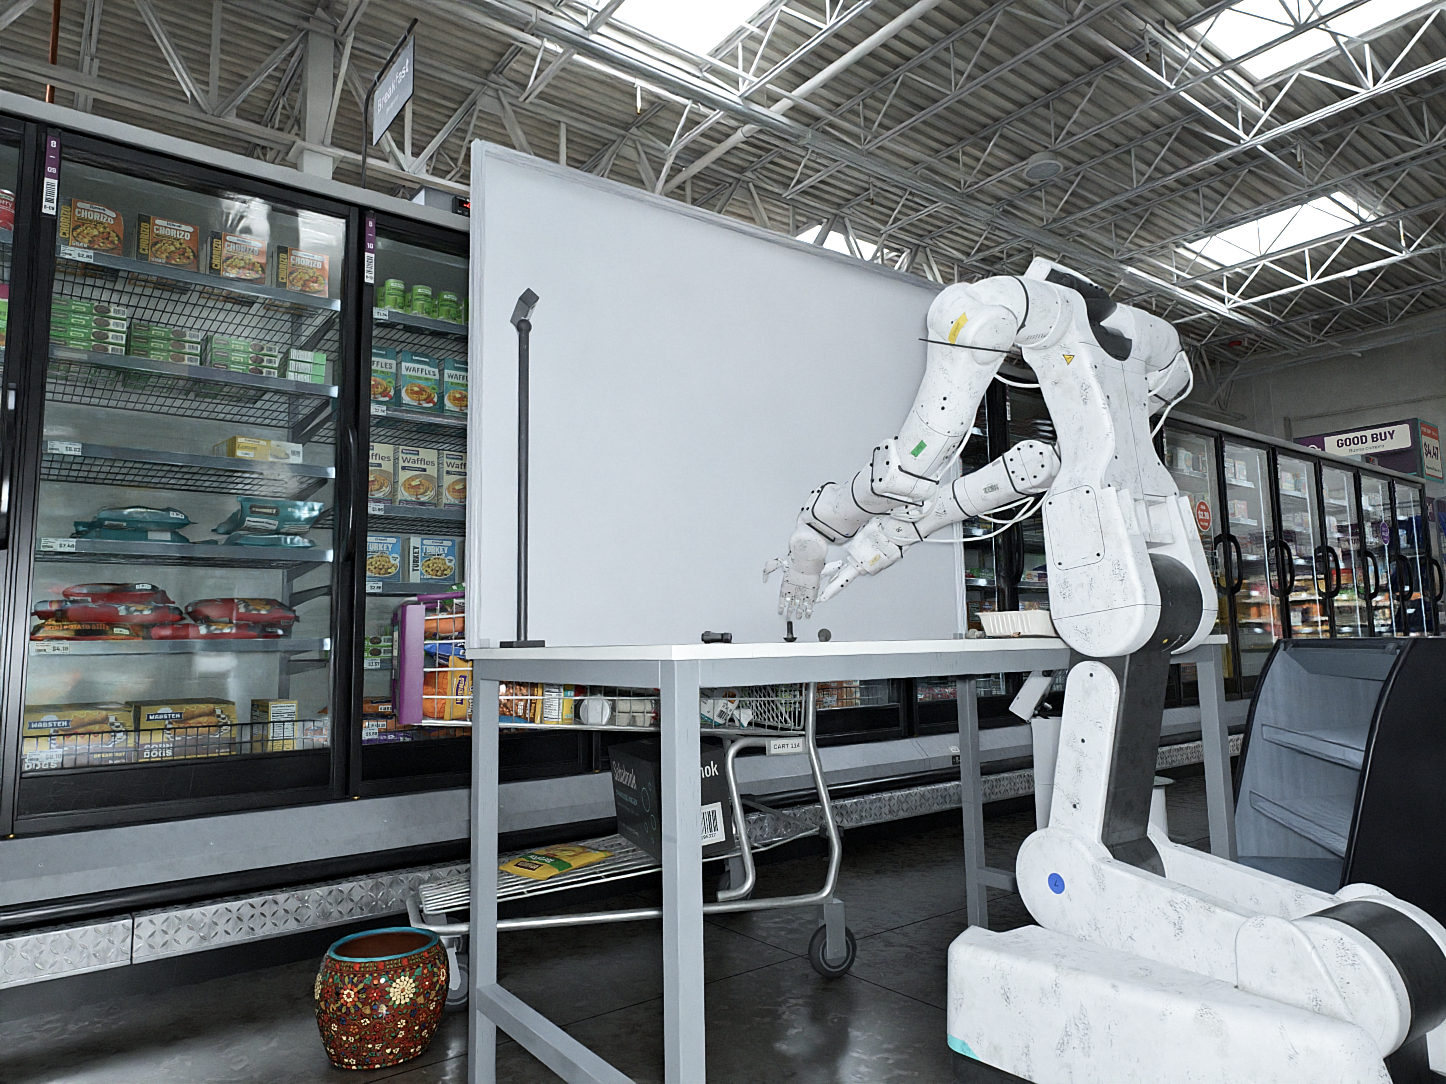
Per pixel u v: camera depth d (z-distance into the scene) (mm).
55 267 2563
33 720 2345
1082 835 1374
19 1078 1795
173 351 2694
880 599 2370
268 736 2665
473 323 1783
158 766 2334
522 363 1668
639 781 2365
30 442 2243
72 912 2107
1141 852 1392
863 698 3878
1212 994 1112
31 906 2072
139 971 2232
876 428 2427
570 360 1919
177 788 2360
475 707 1698
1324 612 6856
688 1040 1125
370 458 2897
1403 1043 1045
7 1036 1995
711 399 2122
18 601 2197
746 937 2573
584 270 1961
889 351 2488
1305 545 6774
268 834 2418
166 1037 1974
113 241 2537
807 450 2277
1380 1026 1025
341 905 2390
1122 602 1313
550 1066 1386
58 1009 2132
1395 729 2366
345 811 2568
